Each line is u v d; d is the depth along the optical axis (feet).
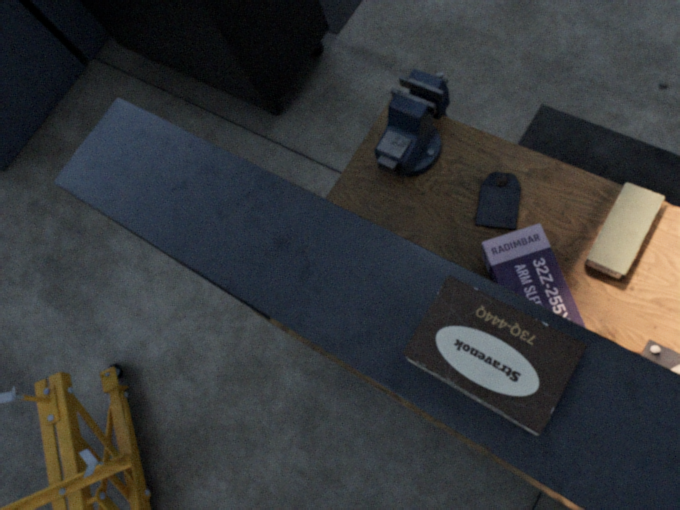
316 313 2.074
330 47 9.338
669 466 1.664
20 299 9.002
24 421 8.243
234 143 9.107
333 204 2.212
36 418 8.216
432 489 6.719
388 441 7.016
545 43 8.451
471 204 4.800
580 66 8.190
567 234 4.529
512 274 4.187
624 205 4.374
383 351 1.971
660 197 4.333
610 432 1.729
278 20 7.749
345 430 7.178
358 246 2.128
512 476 6.576
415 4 9.247
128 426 7.448
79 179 2.545
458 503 6.606
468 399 1.854
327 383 7.435
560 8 8.601
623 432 1.721
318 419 7.301
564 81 8.165
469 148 4.984
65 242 9.188
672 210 4.409
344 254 2.129
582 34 8.362
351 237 2.147
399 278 2.048
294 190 2.274
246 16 7.195
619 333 4.191
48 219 9.431
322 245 2.163
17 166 9.998
